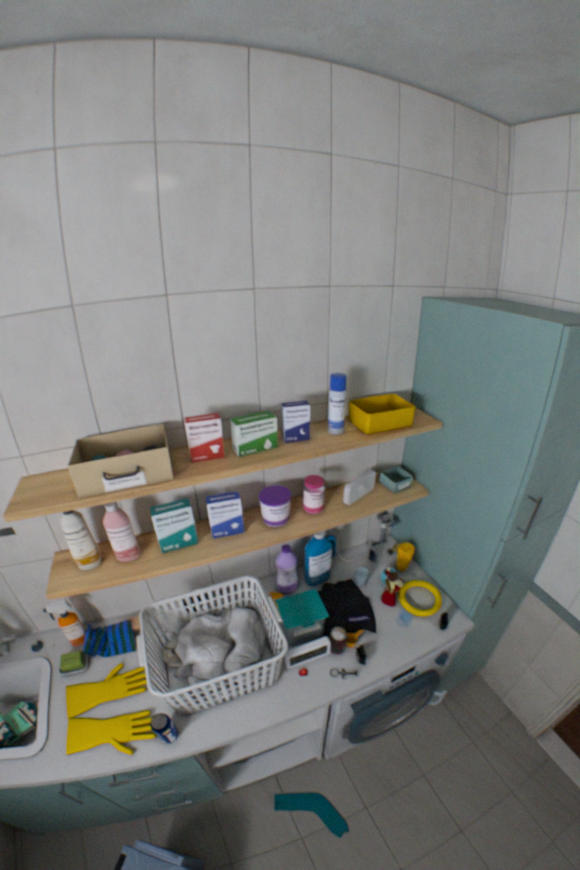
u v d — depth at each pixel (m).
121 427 1.002
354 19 0.582
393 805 1.185
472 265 1.275
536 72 0.668
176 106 0.719
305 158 0.897
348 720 1.198
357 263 1.091
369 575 1.482
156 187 0.790
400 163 1.002
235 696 0.983
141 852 0.768
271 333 1.075
